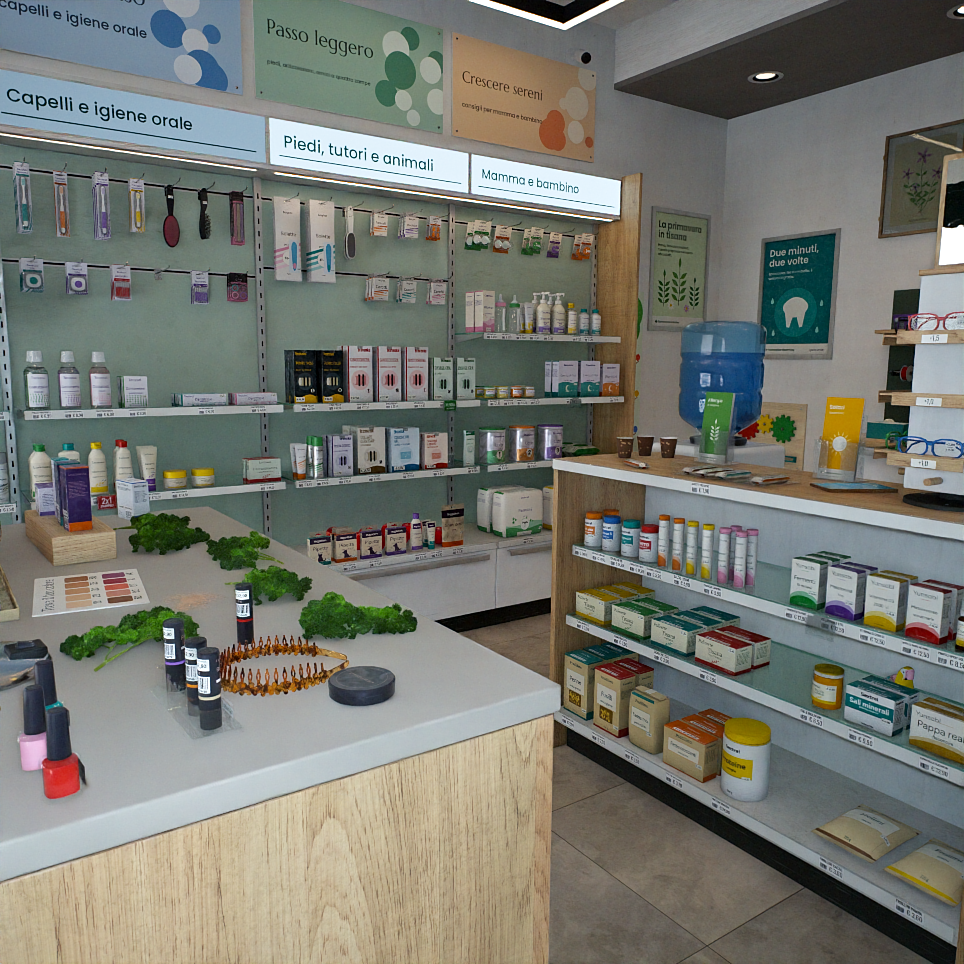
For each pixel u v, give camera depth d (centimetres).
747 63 400.0
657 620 231.0
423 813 80.0
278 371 352.1
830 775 221.8
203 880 67.9
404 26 365.4
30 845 59.9
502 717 84.2
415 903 80.8
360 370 344.5
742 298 494.2
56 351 302.9
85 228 303.2
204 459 338.9
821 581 190.7
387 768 76.9
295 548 360.7
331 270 351.0
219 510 345.2
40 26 287.6
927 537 198.5
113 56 301.6
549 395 412.9
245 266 338.4
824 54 387.5
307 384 331.8
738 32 373.1
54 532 139.8
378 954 79.0
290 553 147.3
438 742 79.9
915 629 171.9
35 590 121.9
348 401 343.1
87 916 62.9
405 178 354.3
